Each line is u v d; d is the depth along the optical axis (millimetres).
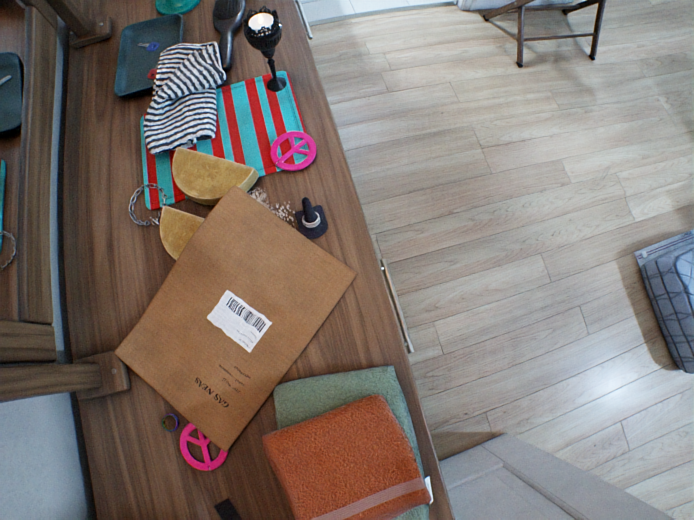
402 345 478
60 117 581
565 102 1606
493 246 1413
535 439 1228
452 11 1745
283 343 471
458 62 1646
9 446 349
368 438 390
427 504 395
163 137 510
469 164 1501
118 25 623
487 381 1284
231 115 558
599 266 1399
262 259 483
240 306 477
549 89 1623
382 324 484
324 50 1650
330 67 1621
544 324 1338
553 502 697
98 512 410
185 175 501
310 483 373
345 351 474
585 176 1503
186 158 507
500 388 1277
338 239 512
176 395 450
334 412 398
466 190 1470
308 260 497
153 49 596
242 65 589
